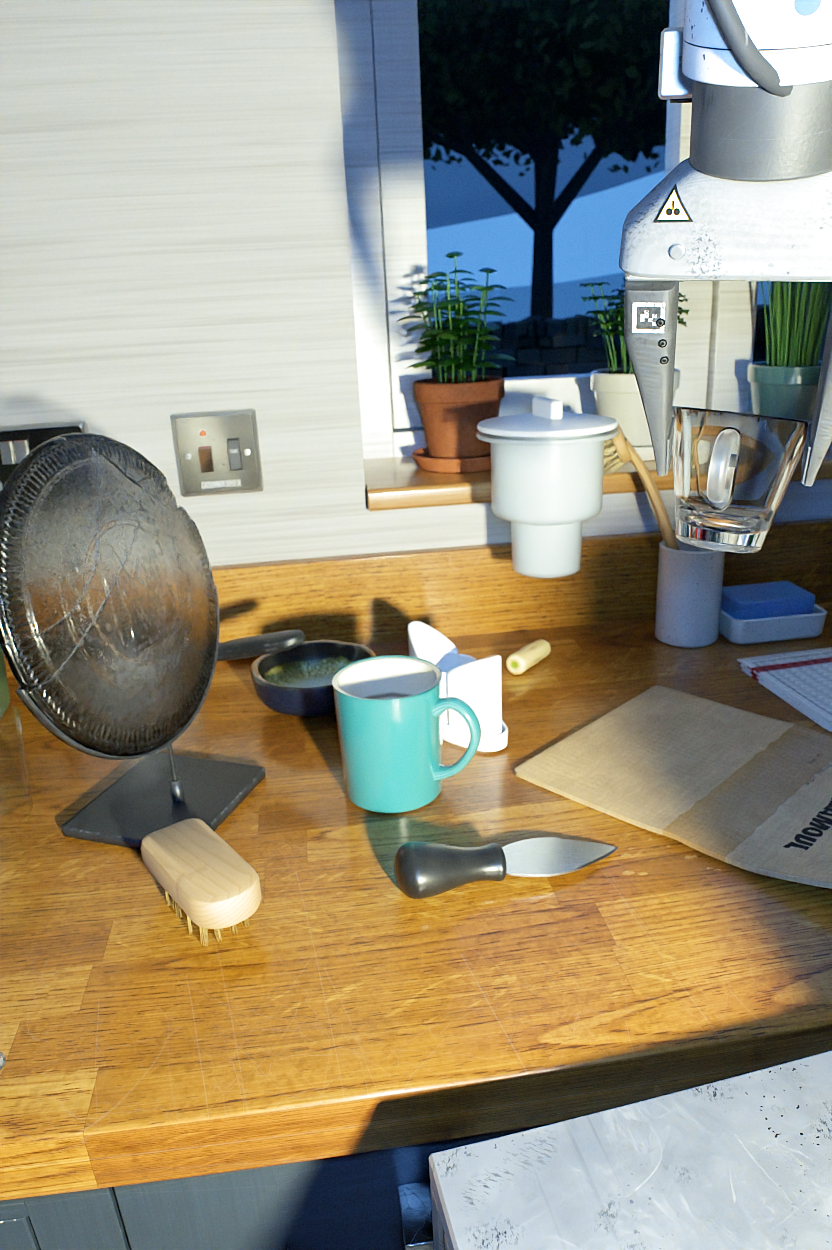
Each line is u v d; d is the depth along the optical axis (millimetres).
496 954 506
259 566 933
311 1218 477
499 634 991
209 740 777
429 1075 427
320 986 488
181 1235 469
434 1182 353
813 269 308
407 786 643
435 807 658
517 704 819
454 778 697
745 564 1011
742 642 925
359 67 951
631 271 332
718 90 278
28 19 746
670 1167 349
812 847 578
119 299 838
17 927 545
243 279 848
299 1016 467
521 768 699
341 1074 430
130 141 792
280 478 921
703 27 267
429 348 985
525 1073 427
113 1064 440
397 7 945
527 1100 433
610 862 584
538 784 680
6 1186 407
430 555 954
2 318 829
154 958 514
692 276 324
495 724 727
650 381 364
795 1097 377
